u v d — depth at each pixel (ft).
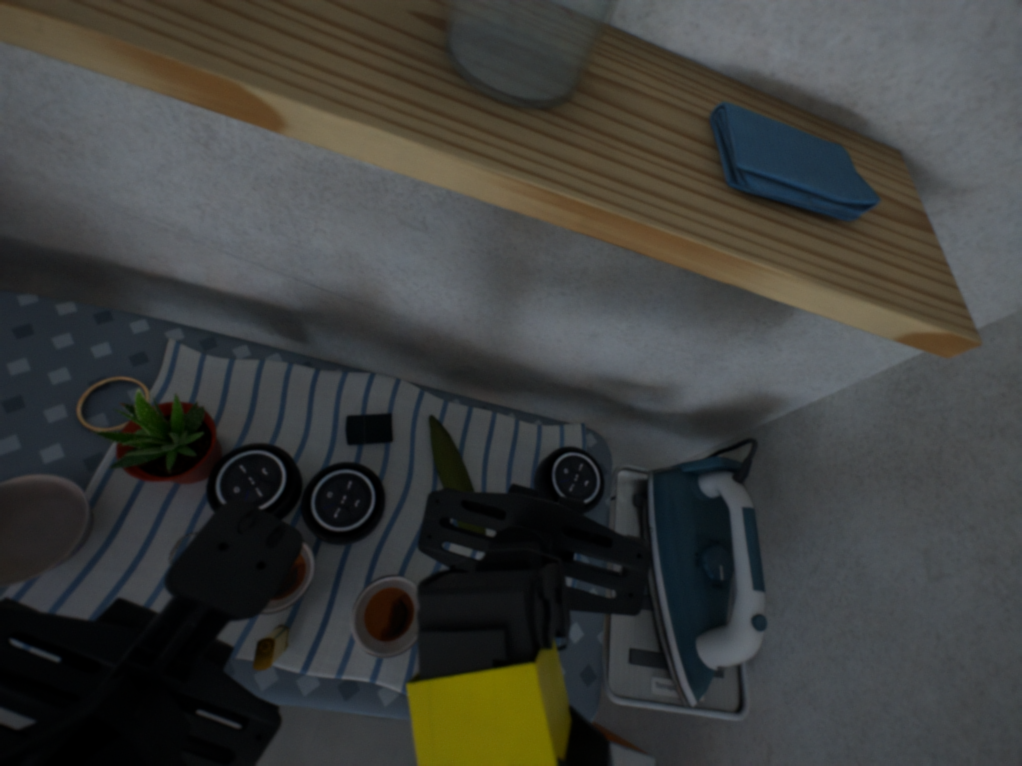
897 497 1.601
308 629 1.514
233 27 0.594
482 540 0.953
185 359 1.782
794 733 1.743
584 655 1.718
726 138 0.796
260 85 0.562
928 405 1.581
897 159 0.998
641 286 1.566
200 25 0.579
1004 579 1.270
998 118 0.945
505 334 1.962
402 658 1.549
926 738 1.346
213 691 0.758
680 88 0.862
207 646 0.696
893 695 1.458
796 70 0.924
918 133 0.995
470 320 1.908
